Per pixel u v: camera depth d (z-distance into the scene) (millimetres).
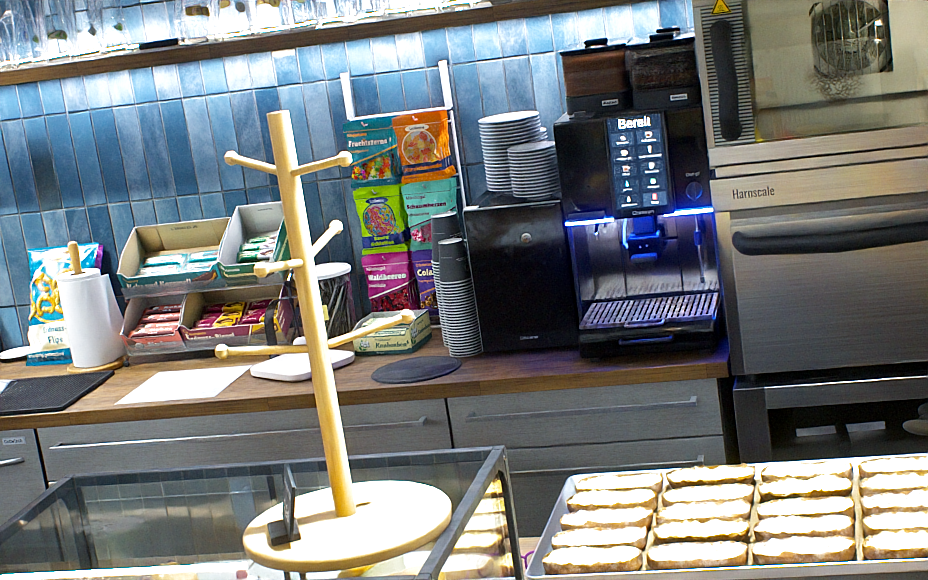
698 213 3580
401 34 4072
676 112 3484
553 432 3576
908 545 2110
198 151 4267
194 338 4098
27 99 4335
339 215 4227
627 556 2215
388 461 1923
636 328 3521
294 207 1606
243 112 4213
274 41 3887
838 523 2222
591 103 3634
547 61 4011
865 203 3255
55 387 4019
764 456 3405
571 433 3568
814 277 3277
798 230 3261
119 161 4322
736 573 2132
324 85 4148
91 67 4004
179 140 4270
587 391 3536
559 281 3668
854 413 3669
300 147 4203
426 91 4095
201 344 4108
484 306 3721
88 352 4124
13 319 4509
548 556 2253
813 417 3683
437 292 3869
